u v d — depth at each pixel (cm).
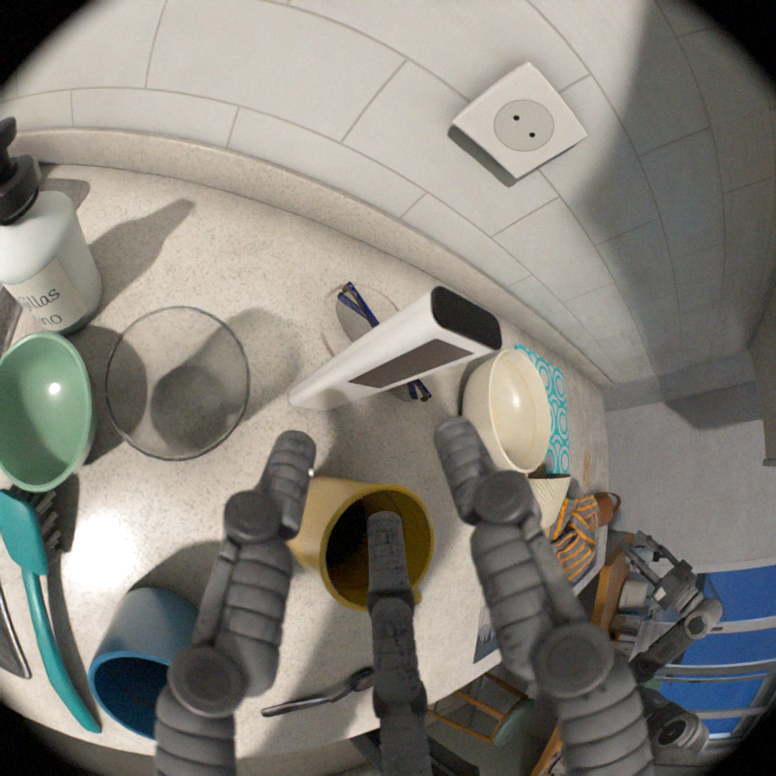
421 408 31.6
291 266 25.4
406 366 13.3
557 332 49.4
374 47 10.1
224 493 18.7
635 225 22.0
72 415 12.0
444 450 9.0
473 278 36.9
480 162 20.1
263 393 22.1
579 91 10.4
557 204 23.0
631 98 8.7
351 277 29.4
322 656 19.2
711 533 62.5
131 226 16.1
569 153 16.7
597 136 13.9
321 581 13.2
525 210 24.9
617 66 6.6
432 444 31.6
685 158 10.9
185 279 19.2
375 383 16.2
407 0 6.0
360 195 25.2
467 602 30.4
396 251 32.8
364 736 36.8
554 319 46.1
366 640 22.0
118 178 14.6
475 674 28.9
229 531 5.7
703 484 73.0
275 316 23.8
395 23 8.0
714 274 22.8
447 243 31.7
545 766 38.5
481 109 13.8
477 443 8.6
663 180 14.7
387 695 5.8
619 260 28.3
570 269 32.7
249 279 22.8
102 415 14.0
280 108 14.7
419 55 10.7
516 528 5.8
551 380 53.6
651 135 11.0
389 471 27.7
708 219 15.5
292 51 9.7
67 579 8.8
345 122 16.8
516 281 37.4
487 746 79.4
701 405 80.6
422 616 26.3
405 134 18.1
